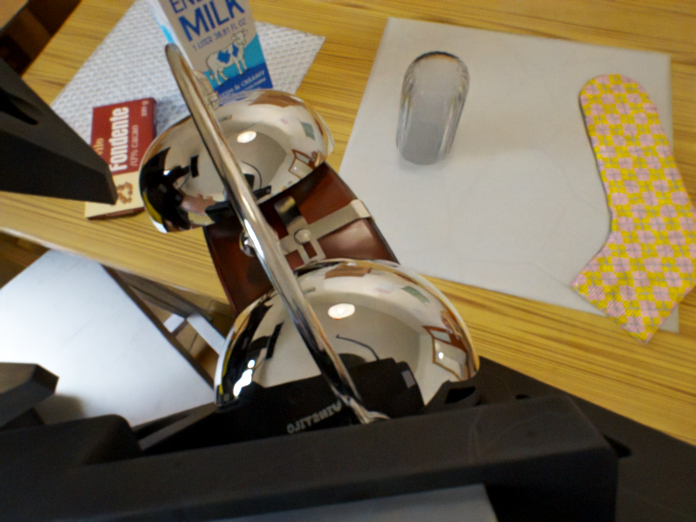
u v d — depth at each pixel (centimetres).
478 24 50.3
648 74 45.7
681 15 48.9
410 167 43.0
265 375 6.2
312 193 9.5
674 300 35.3
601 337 35.3
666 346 34.7
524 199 40.8
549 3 50.9
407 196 41.7
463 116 45.1
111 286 58.9
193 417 7.3
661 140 41.4
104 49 52.2
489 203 40.8
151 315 60.3
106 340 55.9
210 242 9.3
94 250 41.6
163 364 54.1
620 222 38.3
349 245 8.7
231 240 9.2
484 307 36.9
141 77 49.9
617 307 35.4
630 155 41.0
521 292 37.2
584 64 46.8
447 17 51.1
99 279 59.4
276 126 8.6
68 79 51.0
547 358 34.9
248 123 8.4
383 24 51.3
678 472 5.4
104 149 44.7
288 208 9.3
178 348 56.0
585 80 46.0
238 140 8.3
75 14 55.5
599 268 36.8
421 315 6.6
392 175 42.8
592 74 46.2
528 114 44.7
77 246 41.9
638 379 33.9
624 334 35.3
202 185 8.3
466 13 51.1
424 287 7.2
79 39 53.6
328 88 47.8
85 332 56.5
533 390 7.6
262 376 6.2
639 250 37.2
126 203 41.9
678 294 35.5
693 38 47.4
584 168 41.7
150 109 46.5
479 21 50.5
